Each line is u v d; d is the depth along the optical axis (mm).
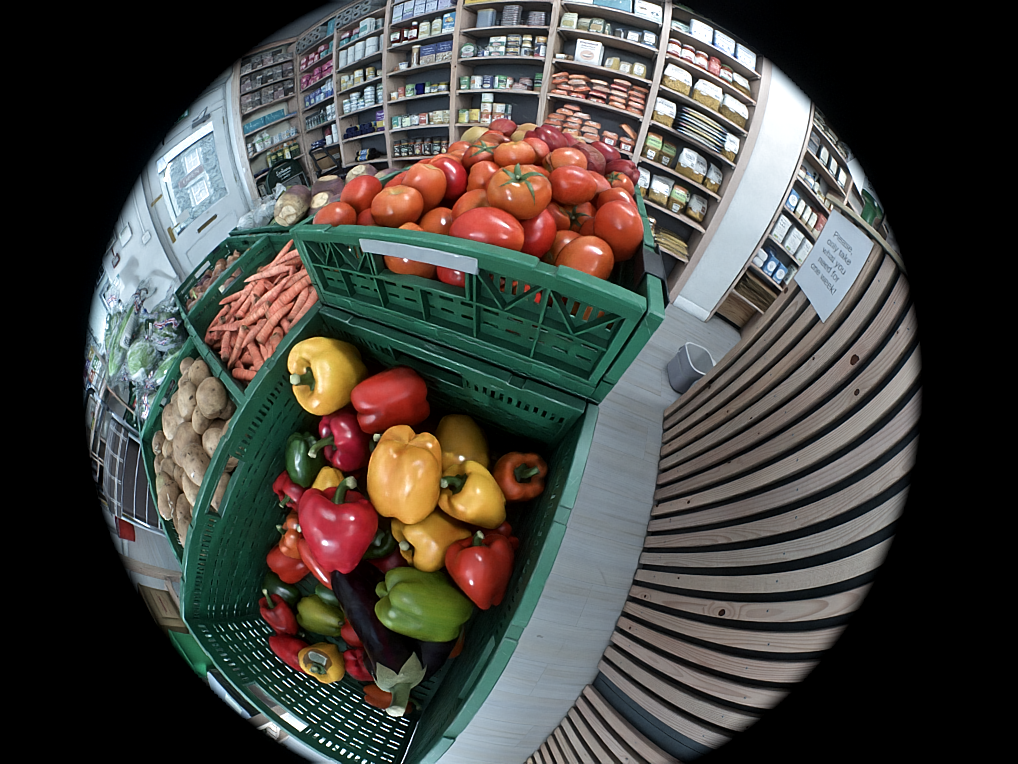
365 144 1414
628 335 175
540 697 456
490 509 242
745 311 1427
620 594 702
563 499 203
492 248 168
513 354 247
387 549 268
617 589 714
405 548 222
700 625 312
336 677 136
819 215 402
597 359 224
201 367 275
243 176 913
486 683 112
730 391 645
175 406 219
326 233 192
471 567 193
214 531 153
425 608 171
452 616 181
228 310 413
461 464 274
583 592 714
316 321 301
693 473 738
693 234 1242
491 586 195
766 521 317
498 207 185
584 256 207
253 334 321
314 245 223
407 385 277
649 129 841
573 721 324
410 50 594
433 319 260
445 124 1074
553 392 256
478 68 768
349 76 682
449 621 177
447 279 218
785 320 412
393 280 222
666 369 1264
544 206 187
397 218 212
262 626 172
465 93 904
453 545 222
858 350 137
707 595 380
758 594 228
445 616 177
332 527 179
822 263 226
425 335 278
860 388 129
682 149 842
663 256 1529
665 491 834
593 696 392
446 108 1090
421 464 210
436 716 118
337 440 278
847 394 170
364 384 263
